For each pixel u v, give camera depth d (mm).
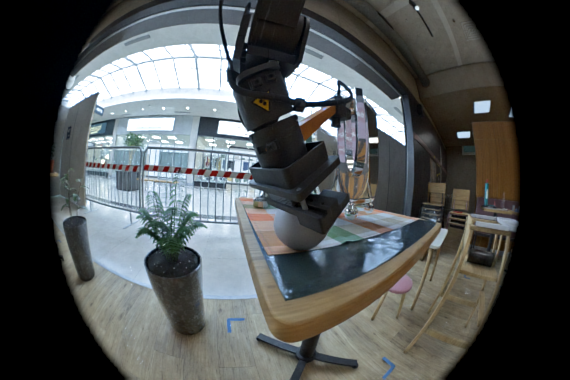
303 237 167
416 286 843
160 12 534
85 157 768
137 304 419
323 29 1182
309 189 126
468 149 2459
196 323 498
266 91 122
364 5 959
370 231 281
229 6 856
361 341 516
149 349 202
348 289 112
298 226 168
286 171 126
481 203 763
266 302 98
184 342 391
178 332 433
